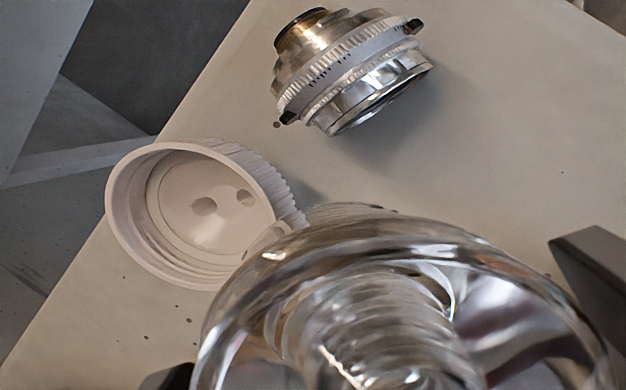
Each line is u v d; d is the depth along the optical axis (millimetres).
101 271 277
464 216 194
